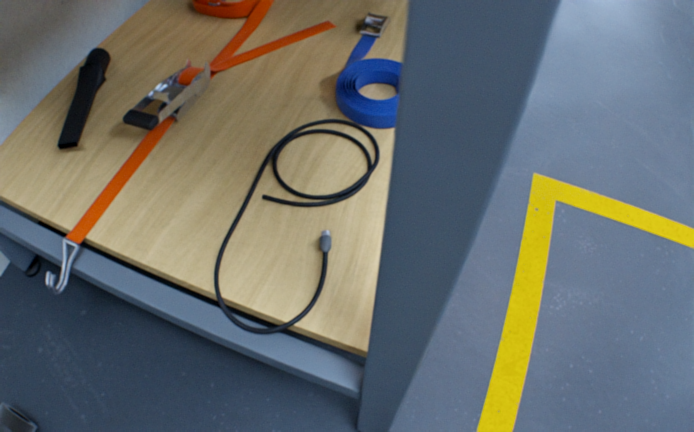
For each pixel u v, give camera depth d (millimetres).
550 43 1149
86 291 731
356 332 469
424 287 237
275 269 510
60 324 694
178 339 689
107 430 600
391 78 676
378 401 435
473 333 697
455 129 151
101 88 696
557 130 953
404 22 790
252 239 532
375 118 618
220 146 615
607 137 946
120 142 623
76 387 635
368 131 623
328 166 594
